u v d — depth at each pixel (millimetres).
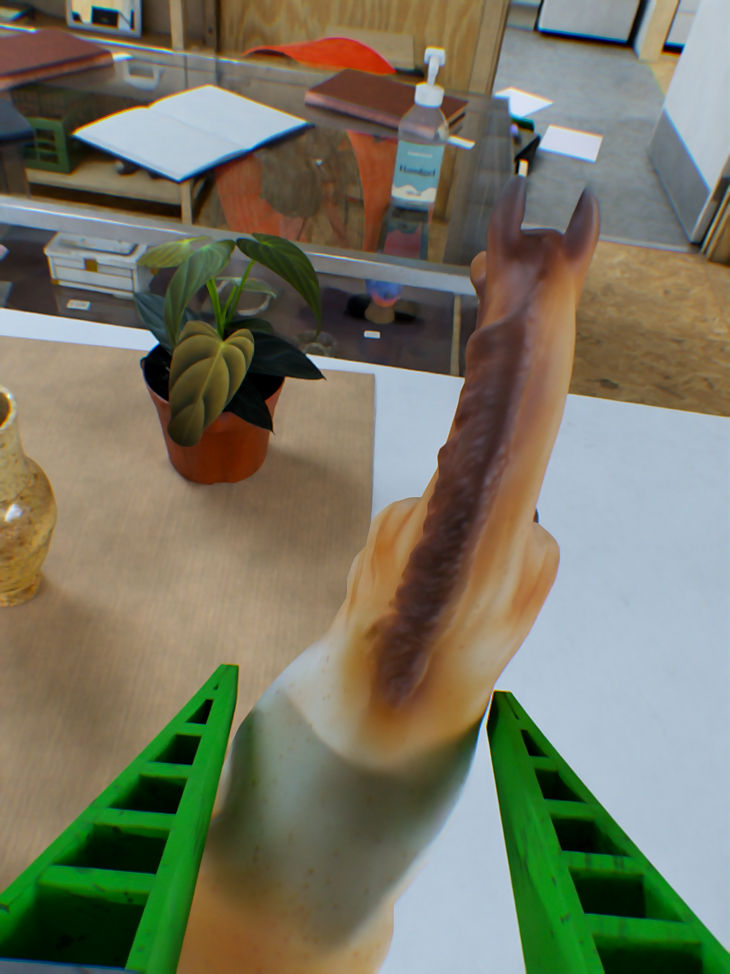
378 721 150
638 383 2342
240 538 663
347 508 701
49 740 522
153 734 532
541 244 130
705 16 3191
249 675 572
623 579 679
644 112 4085
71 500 674
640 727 579
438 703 150
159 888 109
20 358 804
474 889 486
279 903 145
